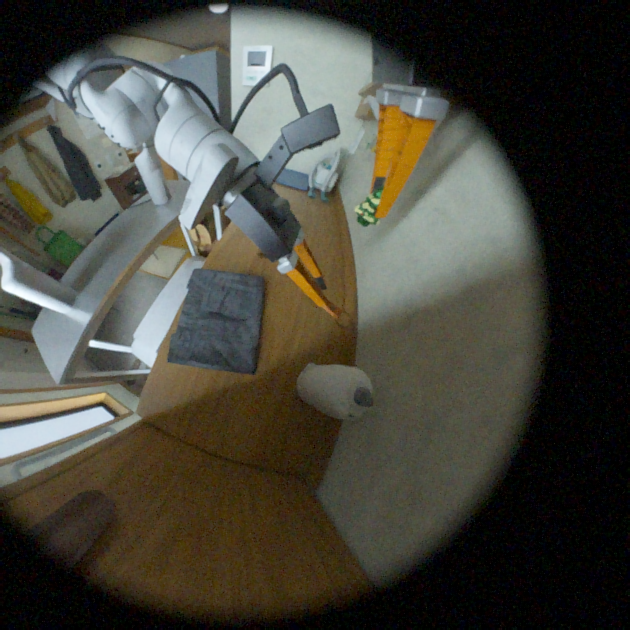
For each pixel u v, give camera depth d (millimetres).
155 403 225
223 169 70
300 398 236
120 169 936
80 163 619
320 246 369
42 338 262
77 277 343
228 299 291
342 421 185
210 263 333
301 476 181
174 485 109
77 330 280
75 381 281
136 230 411
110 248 383
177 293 947
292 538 61
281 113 338
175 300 928
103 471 79
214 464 176
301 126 52
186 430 211
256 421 222
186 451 185
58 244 765
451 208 63
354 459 124
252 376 250
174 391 236
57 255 794
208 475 147
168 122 62
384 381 144
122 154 967
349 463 127
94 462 82
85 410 529
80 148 539
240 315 281
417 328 116
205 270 317
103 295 318
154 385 237
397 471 66
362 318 239
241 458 196
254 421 222
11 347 341
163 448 168
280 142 70
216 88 436
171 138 73
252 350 254
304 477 185
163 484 104
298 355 264
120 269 349
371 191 100
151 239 392
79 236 1053
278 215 126
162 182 396
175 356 248
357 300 265
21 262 139
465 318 58
